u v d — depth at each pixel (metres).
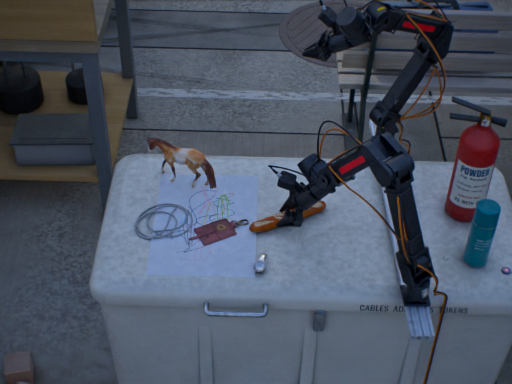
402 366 2.501
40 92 3.481
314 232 2.437
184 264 2.336
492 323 2.350
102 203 3.275
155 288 2.280
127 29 3.518
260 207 2.511
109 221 2.463
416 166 2.661
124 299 2.290
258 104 3.920
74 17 2.715
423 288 2.173
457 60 3.134
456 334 2.388
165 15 4.493
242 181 2.595
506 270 2.332
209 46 4.277
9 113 3.469
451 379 2.541
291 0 4.632
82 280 3.102
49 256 3.188
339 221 2.472
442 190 2.580
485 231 2.248
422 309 2.204
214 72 4.107
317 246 2.395
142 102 3.917
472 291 2.285
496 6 4.620
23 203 3.401
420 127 3.811
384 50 3.238
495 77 3.332
